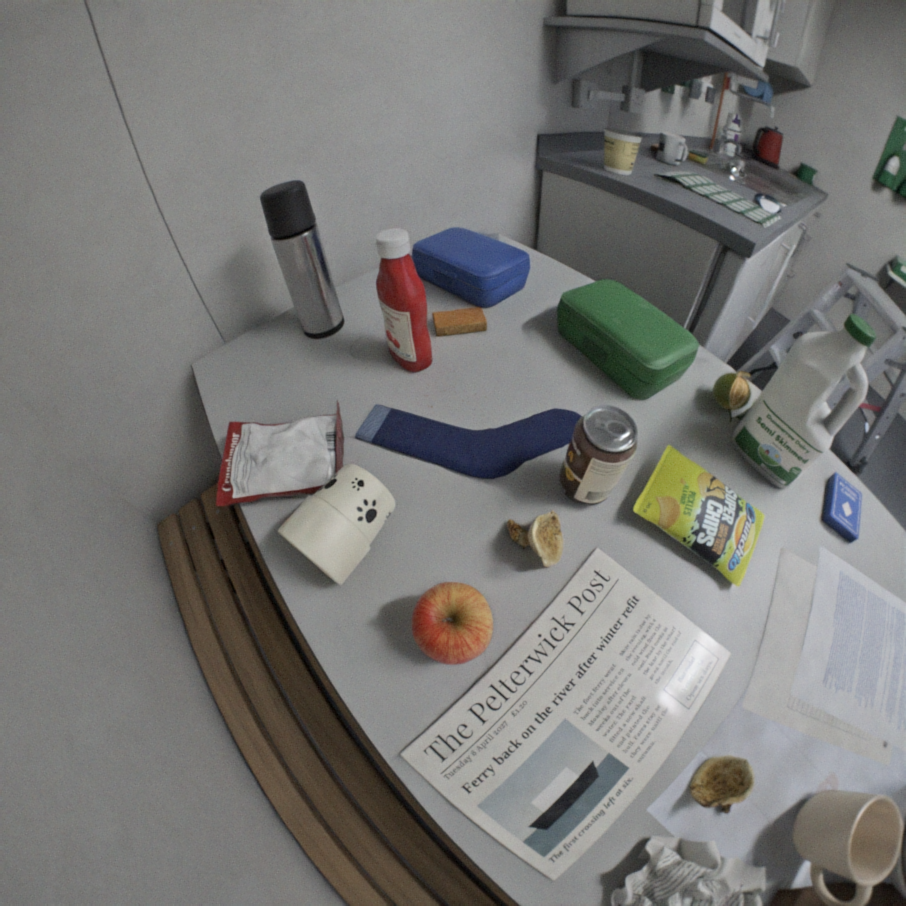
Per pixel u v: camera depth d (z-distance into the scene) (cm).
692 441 46.2
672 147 81.3
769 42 36.1
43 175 26.1
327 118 50.2
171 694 45.8
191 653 60.8
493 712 29.6
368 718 30.0
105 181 34.1
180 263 52.0
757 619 31.6
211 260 55.6
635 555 38.0
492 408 51.3
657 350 46.4
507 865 20.6
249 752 48.1
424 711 30.4
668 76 69.7
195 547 72.3
